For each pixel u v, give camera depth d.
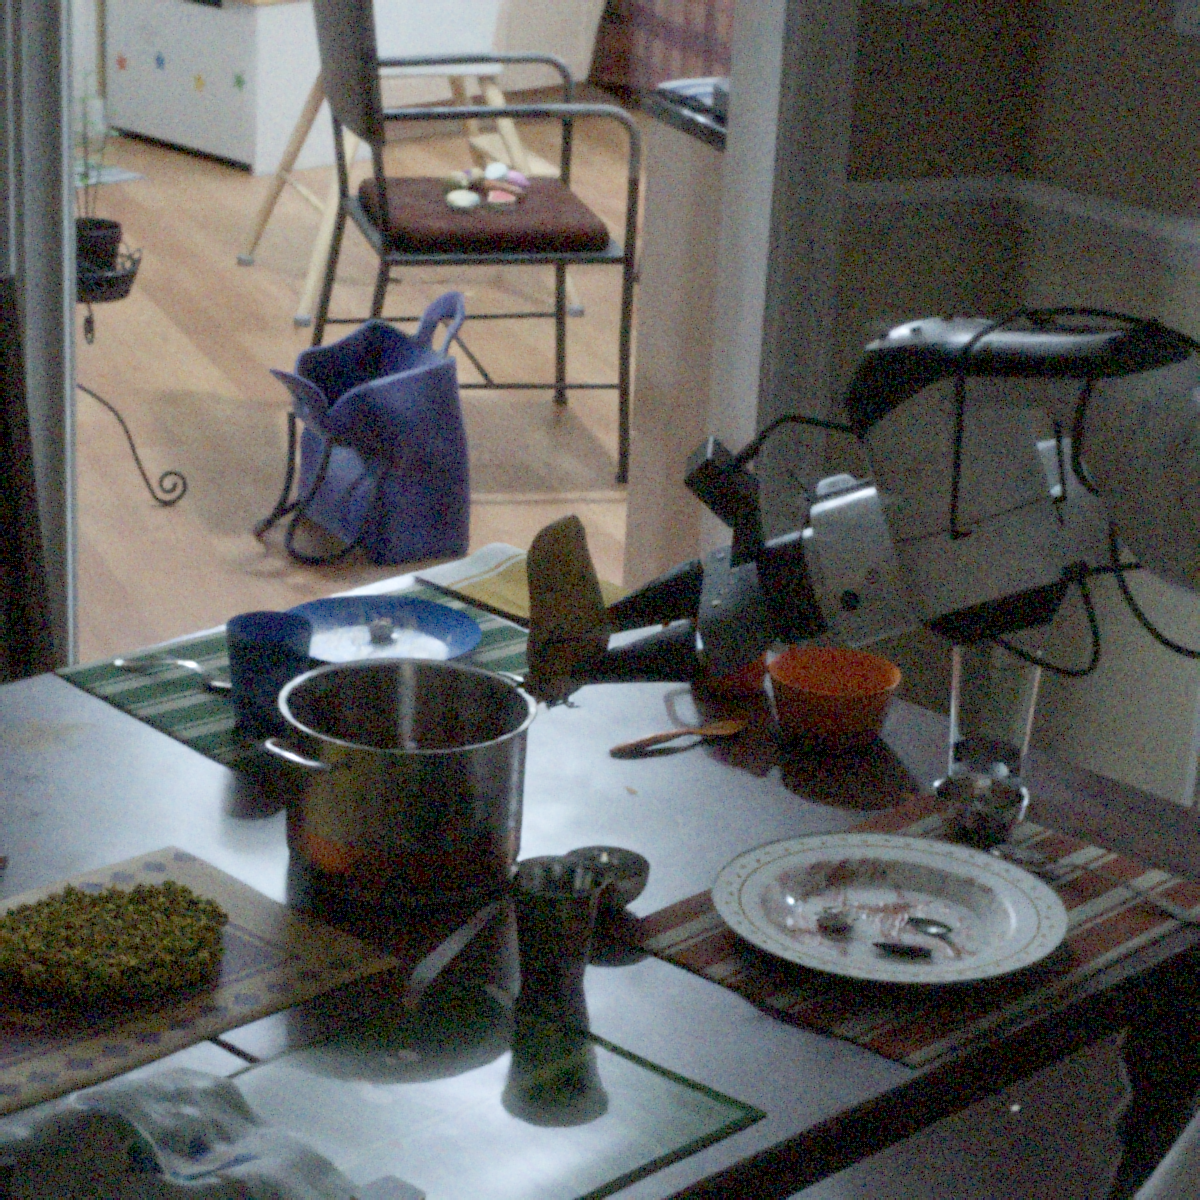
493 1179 2.088
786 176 4.115
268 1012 2.290
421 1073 2.217
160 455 6.054
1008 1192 3.653
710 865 2.563
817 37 4.058
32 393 3.843
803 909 2.479
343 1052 2.239
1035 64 4.177
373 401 5.425
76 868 2.502
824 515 1.935
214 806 2.625
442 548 5.576
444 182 6.053
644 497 4.860
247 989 2.321
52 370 3.844
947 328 1.812
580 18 9.005
